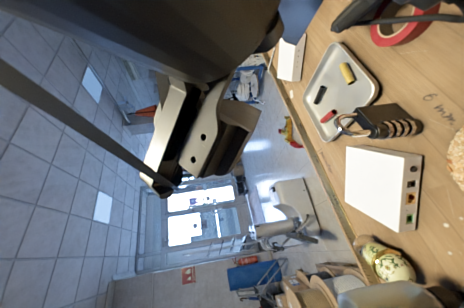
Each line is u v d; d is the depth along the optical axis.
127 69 5.403
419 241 0.249
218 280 3.691
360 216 0.337
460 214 0.206
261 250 4.816
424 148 0.229
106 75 4.487
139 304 3.468
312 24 0.401
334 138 0.365
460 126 0.197
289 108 0.547
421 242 0.247
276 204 2.244
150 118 5.258
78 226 2.943
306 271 2.456
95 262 3.246
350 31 0.310
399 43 0.231
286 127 2.337
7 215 1.978
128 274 4.289
